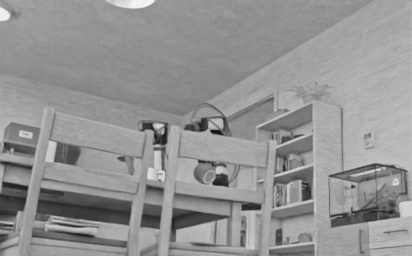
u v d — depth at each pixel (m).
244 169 9.534
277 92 5.247
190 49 5.281
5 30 5.107
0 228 5.381
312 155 4.559
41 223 3.061
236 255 1.974
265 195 2.026
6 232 5.364
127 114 6.713
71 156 4.121
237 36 4.985
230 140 2.027
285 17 4.626
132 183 1.978
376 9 4.273
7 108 5.999
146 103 6.726
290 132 4.849
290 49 5.174
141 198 1.983
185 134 1.979
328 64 4.660
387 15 4.151
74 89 6.412
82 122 1.910
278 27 4.792
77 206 2.869
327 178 4.108
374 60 4.174
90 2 4.559
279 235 4.394
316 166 4.085
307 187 4.457
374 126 4.030
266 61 5.444
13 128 5.632
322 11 4.505
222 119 2.972
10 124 5.645
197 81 6.004
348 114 4.307
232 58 5.419
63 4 4.611
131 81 6.099
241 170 9.610
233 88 6.059
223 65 5.583
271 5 4.458
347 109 4.330
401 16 4.019
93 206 2.877
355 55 4.379
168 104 6.720
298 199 4.249
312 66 4.855
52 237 1.842
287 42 5.045
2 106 5.978
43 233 1.830
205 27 4.858
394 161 3.792
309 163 4.572
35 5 4.650
